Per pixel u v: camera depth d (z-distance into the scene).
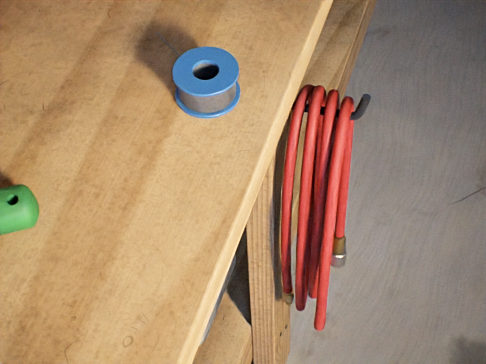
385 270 1.724
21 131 0.776
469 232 1.768
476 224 1.778
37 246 0.706
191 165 0.748
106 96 0.797
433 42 2.076
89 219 0.720
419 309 1.672
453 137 1.909
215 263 0.691
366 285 1.706
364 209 1.809
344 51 1.763
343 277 1.718
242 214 0.730
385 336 1.643
